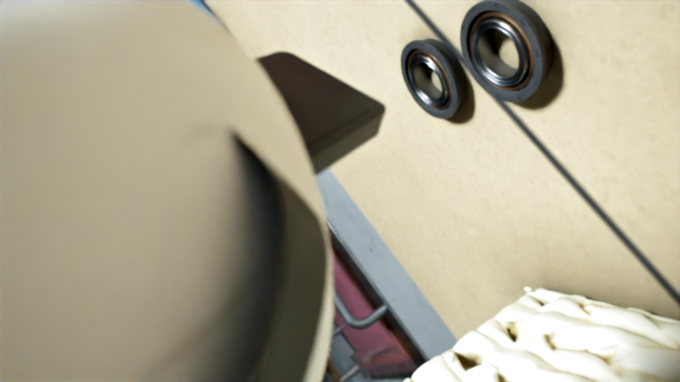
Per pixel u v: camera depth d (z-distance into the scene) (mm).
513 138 181
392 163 285
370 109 65
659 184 137
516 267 229
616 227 160
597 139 148
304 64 71
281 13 307
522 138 176
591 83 139
